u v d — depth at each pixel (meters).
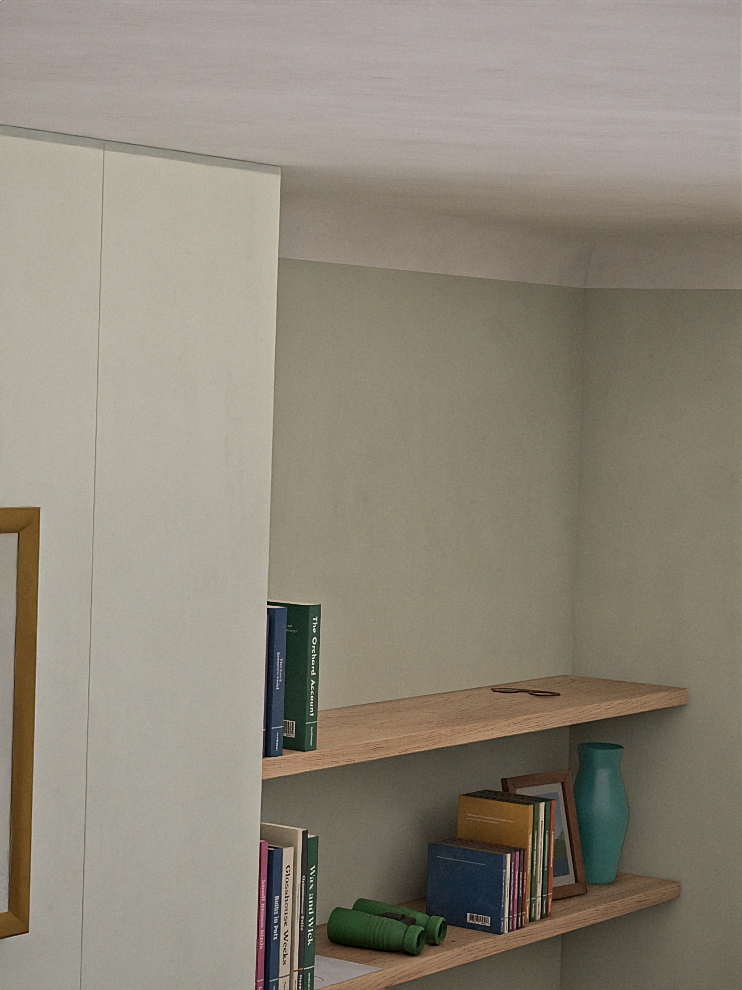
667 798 4.298
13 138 2.683
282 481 3.691
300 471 3.726
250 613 3.068
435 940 3.698
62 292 2.759
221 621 3.022
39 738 2.770
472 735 3.698
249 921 3.101
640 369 4.314
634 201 3.444
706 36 1.841
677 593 4.279
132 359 2.862
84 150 2.776
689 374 4.256
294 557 3.726
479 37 1.887
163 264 2.897
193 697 2.987
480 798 3.926
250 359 3.040
